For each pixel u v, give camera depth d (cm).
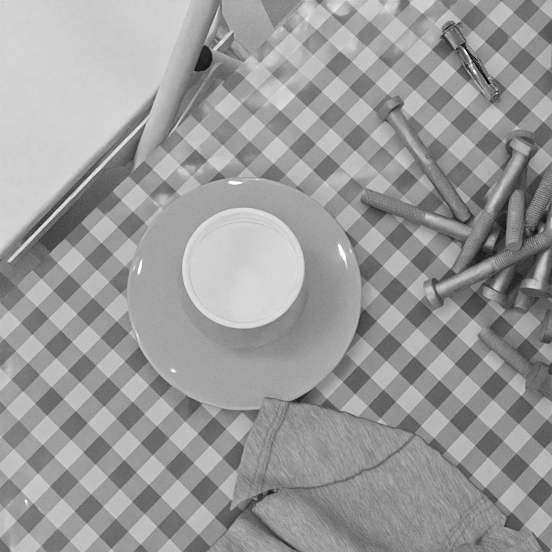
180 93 121.3
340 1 98.6
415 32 98.1
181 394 92.3
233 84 97.2
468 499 90.5
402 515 90.3
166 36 129.4
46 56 129.3
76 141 127.1
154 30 129.7
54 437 91.7
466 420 92.1
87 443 91.6
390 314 93.6
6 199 125.9
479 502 90.5
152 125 125.1
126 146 128.3
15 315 93.5
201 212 93.4
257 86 97.1
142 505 90.7
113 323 93.4
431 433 91.9
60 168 126.5
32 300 93.7
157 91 128.4
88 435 91.7
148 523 90.5
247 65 97.5
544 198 90.6
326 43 97.9
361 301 91.9
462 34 96.7
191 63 118.1
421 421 92.0
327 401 92.3
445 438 91.8
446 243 94.7
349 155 96.1
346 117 96.7
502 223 95.0
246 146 96.2
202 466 91.3
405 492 90.8
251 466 90.9
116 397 92.3
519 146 90.3
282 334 88.4
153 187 95.5
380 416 92.1
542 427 92.0
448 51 97.8
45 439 91.6
